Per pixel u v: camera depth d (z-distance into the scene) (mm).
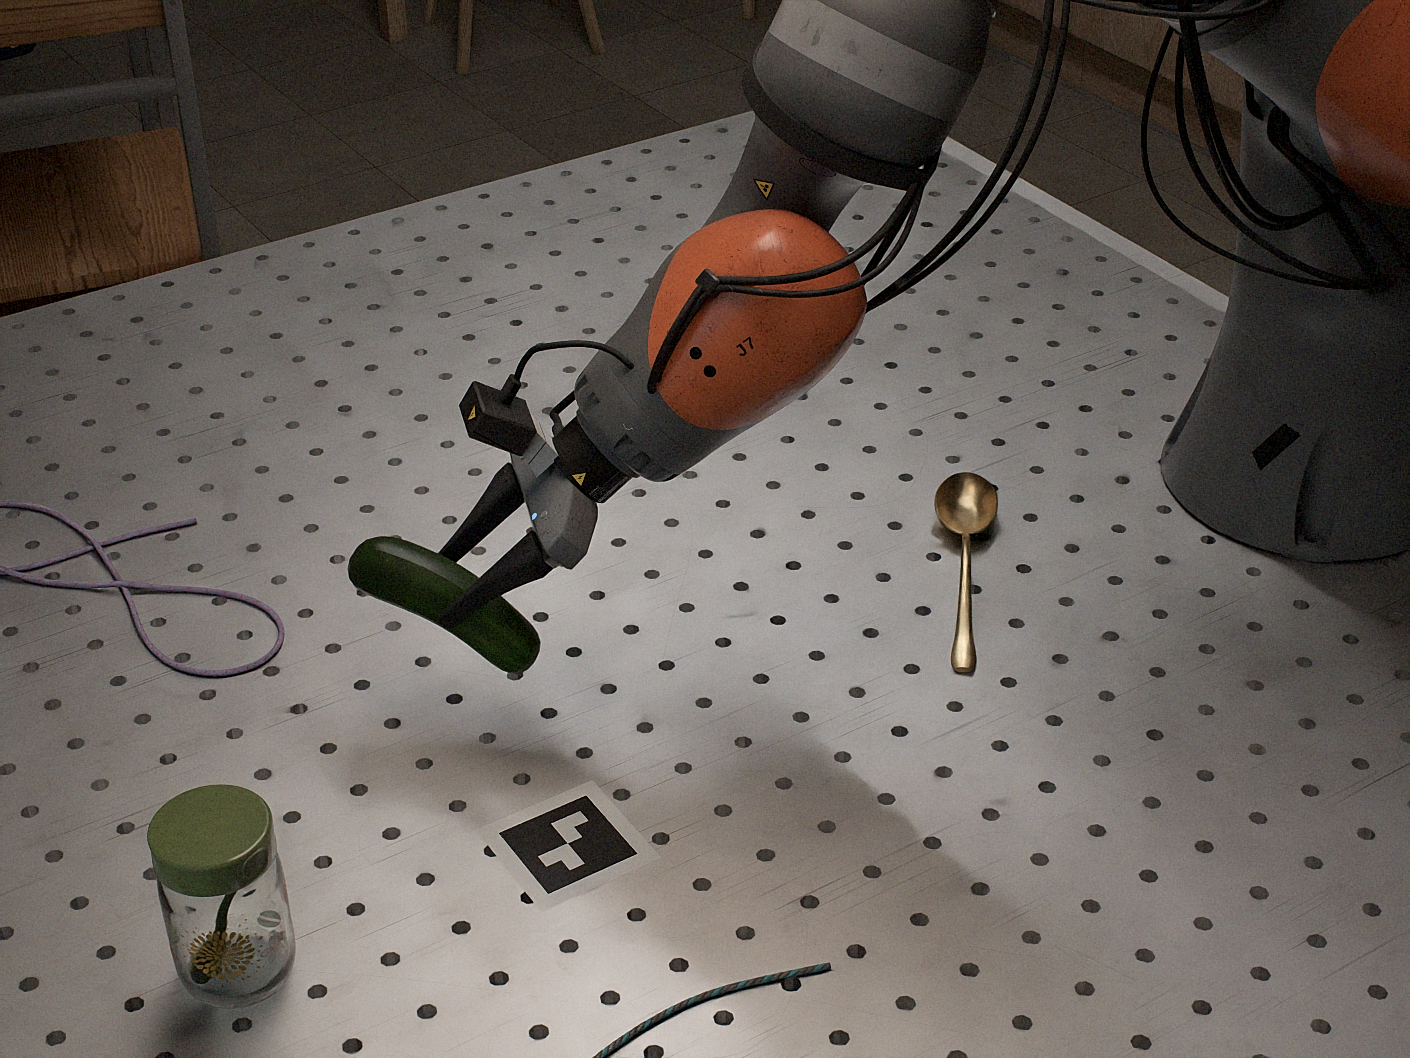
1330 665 1527
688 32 4597
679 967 1298
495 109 4259
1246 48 1398
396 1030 1245
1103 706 1490
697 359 1341
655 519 1684
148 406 1836
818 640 1554
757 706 1492
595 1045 1236
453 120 4215
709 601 1594
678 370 1347
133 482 1731
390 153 4088
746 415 1369
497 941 1305
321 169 4030
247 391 1850
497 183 2194
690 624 1571
